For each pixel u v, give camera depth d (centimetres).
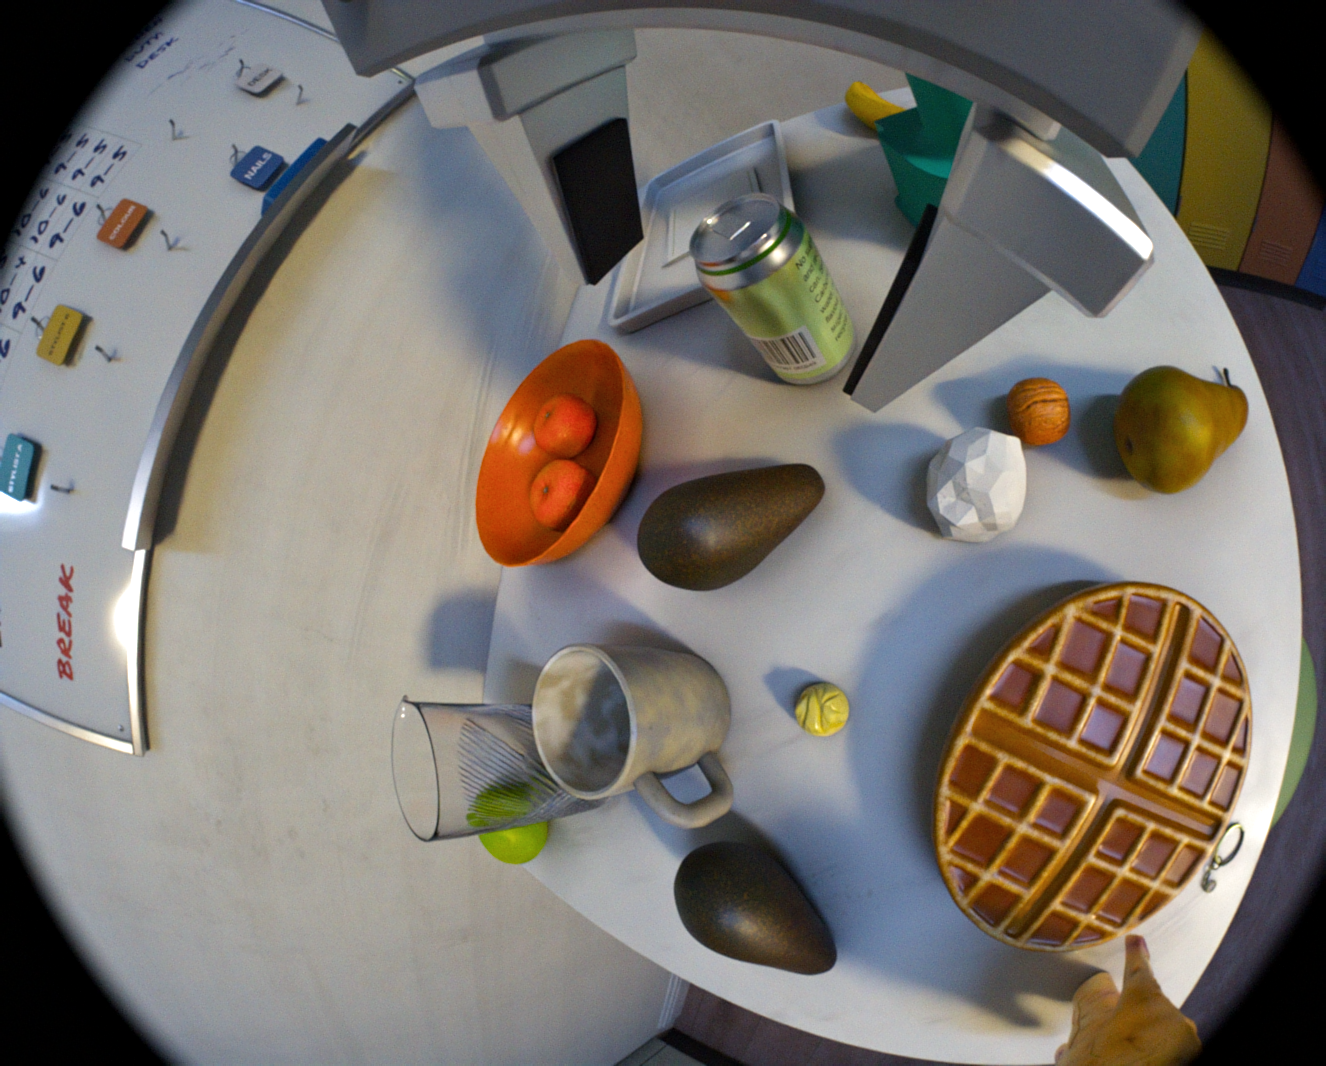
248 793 20.7
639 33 59.1
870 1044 11.2
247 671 23.5
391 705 35.7
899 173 20.2
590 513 29.0
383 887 30.0
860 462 23.7
